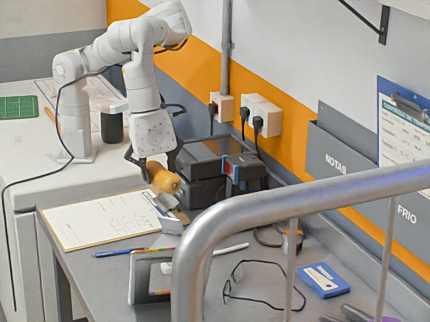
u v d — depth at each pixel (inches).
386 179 21.65
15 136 98.56
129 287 58.89
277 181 77.54
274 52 75.16
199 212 76.49
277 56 74.73
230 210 19.77
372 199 21.70
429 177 22.27
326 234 70.20
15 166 90.18
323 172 68.32
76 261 67.63
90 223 73.67
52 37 123.83
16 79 124.01
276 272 66.64
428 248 56.23
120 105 67.62
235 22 82.10
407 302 60.26
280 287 64.52
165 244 69.66
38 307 91.10
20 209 85.05
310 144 69.62
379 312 24.20
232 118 86.48
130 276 57.37
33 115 105.27
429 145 53.40
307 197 20.61
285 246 69.01
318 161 68.80
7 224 92.03
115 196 79.01
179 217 75.19
